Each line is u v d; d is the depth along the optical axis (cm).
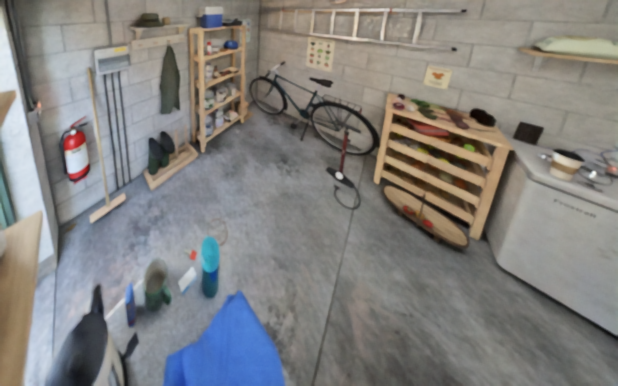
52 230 125.0
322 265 123.1
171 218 151.1
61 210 145.1
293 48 273.9
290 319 101.9
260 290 112.4
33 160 107.3
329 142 228.1
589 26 116.4
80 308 106.2
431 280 116.0
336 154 215.0
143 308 56.1
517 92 138.2
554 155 104.0
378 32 196.3
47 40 126.5
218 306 56.3
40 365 89.4
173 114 211.3
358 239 136.7
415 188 158.4
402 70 185.3
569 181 100.9
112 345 41.5
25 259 32.3
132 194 170.7
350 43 217.2
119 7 156.2
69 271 121.1
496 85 144.7
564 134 126.4
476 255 127.5
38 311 105.3
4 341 24.4
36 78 125.0
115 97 163.3
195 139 235.3
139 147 186.2
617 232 91.1
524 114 137.0
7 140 98.7
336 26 226.5
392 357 90.7
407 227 143.8
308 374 86.7
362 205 159.9
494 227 128.8
